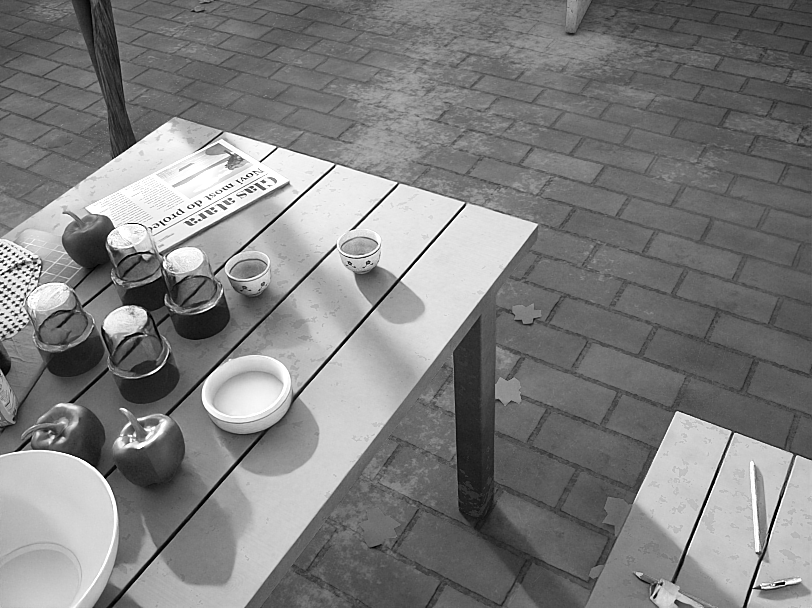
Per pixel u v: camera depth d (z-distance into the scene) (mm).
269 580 927
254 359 1127
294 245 1352
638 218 2550
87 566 923
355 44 3537
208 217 1412
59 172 2953
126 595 917
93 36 2104
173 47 3633
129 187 1495
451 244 1327
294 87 3295
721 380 2060
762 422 1958
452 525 1811
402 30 3607
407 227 1367
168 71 3468
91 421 1027
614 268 2389
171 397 1127
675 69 3209
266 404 1094
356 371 1140
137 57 3585
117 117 2202
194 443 1067
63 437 1008
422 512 1840
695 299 2275
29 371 1177
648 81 3154
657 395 2038
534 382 2095
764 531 1266
